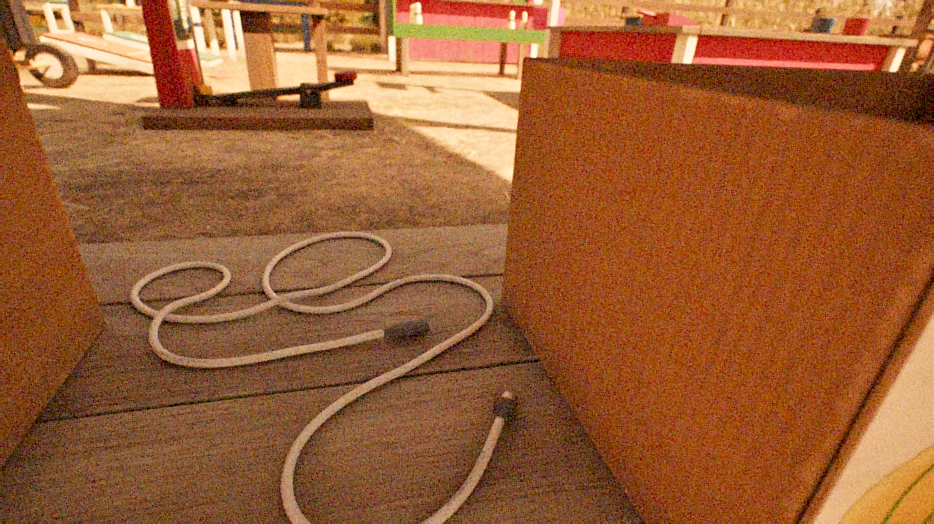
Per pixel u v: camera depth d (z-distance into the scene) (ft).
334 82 7.978
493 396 1.096
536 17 17.050
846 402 0.468
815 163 0.480
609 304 0.876
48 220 1.052
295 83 12.747
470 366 1.200
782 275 0.526
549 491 0.875
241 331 1.279
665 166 0.698
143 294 1.424
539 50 34.984
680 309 0.691
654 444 0.777
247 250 1.731
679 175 0.671
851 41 8.034
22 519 0.779
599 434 0.951
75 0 24.468
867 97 1.522
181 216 3.864
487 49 24.476
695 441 0.682
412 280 1.562
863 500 0.528
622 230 0.817
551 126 1.050
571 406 1.064
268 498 0.835
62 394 1.037
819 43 8.124
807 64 8.251
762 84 1.390
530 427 1.015
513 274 1.360
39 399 0.973
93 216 3.776
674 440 0.727
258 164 5.374
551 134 1.053
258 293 1.478
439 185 4.975
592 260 0.923
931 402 0.467
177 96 7.225
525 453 0.951
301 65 18.288
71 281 1.121
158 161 5.291
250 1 24.279
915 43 8.375
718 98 0.593
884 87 1.523
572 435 1.000
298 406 1.038
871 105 1.541
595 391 0.953
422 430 0.993
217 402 1.038
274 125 7.074
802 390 0.513
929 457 0.526
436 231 1.980
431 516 0.799
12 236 0.932
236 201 4.245
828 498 0.500
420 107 9.894
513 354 1.244
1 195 0.911
